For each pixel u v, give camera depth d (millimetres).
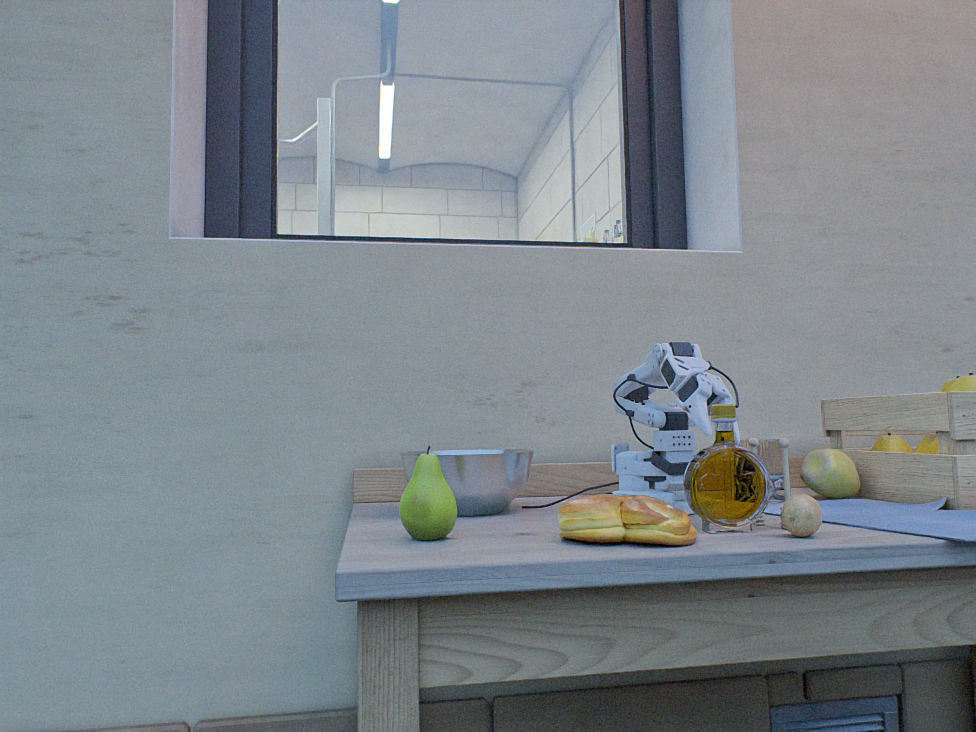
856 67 1516
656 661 747
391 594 665
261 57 1584
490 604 724
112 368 1219
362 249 1308
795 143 1476
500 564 685
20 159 1223
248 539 1233
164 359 1235
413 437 1295
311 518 1253
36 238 1217
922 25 1553
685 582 760
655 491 1004
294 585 1239
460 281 1334
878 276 1482
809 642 778
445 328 1321
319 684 1232
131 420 1218
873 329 1470
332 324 1288
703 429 850
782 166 1467
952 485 999
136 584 1197
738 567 724
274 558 1237
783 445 865
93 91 1253
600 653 738
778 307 1438
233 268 1267
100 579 1189
